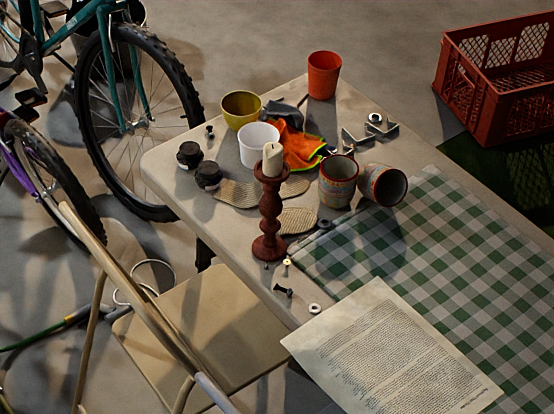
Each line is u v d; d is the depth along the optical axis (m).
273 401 2.449
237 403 2.457
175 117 3.224
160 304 2.143
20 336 2.677
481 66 3.178
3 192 3.071
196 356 2.037
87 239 1.692
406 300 1.699
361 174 1.835
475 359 1.600
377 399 1.575
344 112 2.057
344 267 1.763
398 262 1.758
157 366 2.043
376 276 1.735
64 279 2.797
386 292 1.714
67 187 2.458
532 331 1.624
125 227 2.908
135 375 2.549
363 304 1.703
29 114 3.012
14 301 2.763
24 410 2.514
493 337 1.625
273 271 1.781
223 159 1.996
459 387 1.567
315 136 2.010
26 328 2.693
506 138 2.968
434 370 1.595
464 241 1.775
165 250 2.829
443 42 3.023
